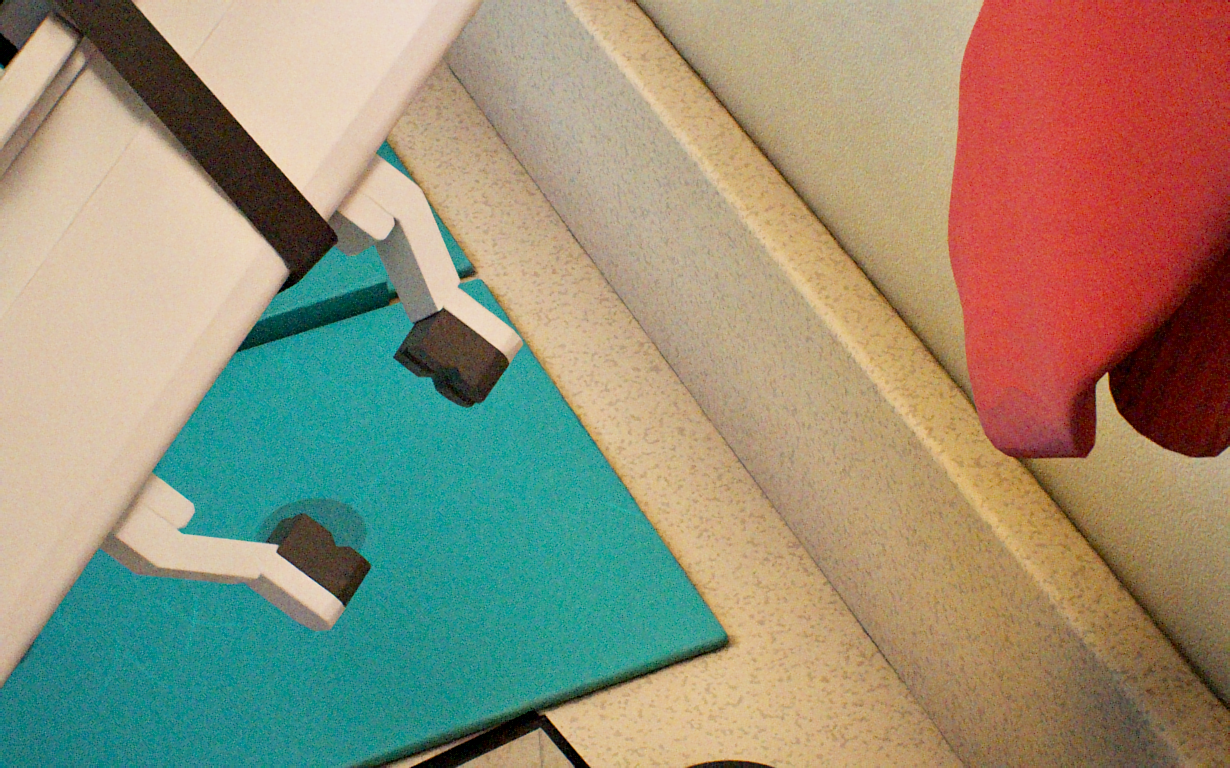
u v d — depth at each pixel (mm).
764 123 925
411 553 939
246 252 619
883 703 893
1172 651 770
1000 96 586
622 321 1023
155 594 931
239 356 1010
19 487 600
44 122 612
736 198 912
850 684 900
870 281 882
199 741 886
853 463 883
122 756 883
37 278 605
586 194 1029
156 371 611
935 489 834
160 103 610
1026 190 572
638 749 884
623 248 1011
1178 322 576
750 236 904
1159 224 533
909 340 861
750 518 952
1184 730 750
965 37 785
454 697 895
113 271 610
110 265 610
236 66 623
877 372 852
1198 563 752
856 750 881
